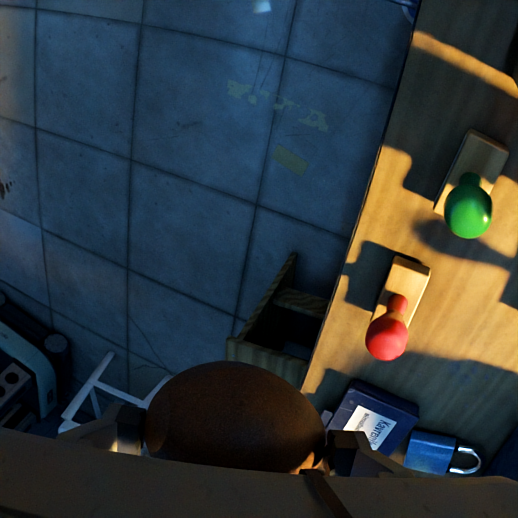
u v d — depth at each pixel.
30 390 2.204
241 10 1.205
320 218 1.427
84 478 0.125
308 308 1.369
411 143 0.328
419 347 0.408
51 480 0.121
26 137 1.746
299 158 1.359
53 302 2.190
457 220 0.265
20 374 2.061
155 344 2.018
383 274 0.388
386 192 0.353
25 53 1.550
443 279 0.368
